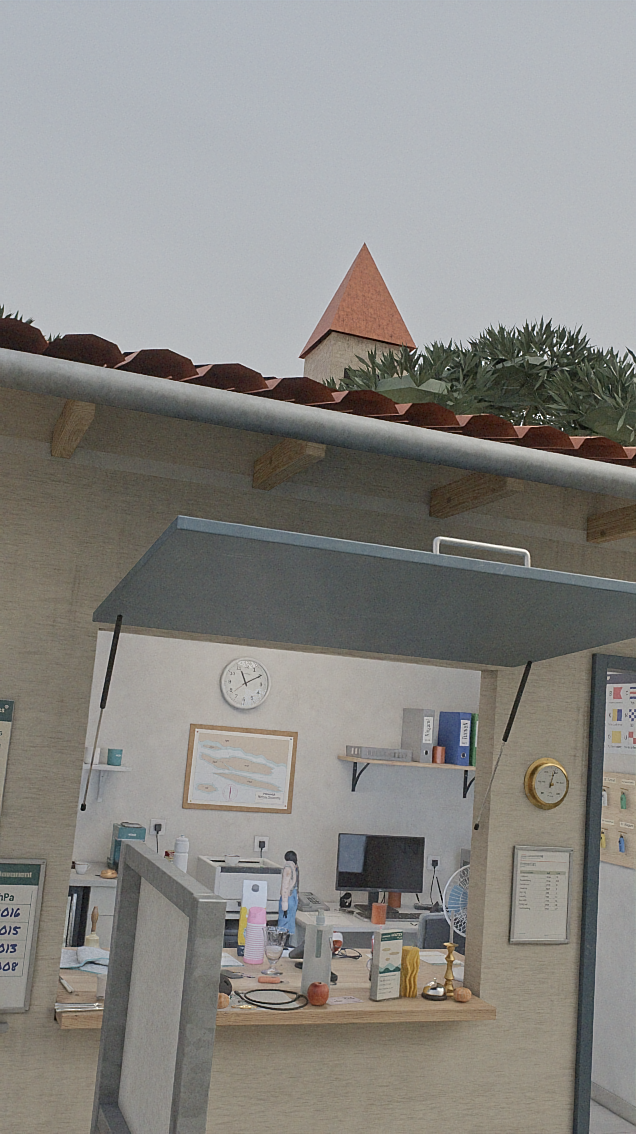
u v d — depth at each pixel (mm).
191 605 2841
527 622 2864
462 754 6346
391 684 6472
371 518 3562
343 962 3849
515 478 3162
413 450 2931
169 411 2711
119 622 2974
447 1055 3433
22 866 3033
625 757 5393
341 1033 3316
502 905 3566
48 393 2620
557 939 3614
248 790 6067
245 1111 3182
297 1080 3249
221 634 3247
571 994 3619
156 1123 1558
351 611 2825
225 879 5486
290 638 3262
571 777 3719
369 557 2266
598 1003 5341
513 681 3682
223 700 6086
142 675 5938
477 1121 3443
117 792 5814
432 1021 3428
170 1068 1523
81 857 5706
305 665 6289
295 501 3471
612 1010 5231
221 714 6073
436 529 3644
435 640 3186
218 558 2332
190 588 2638
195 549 2265
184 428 3365
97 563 3217
